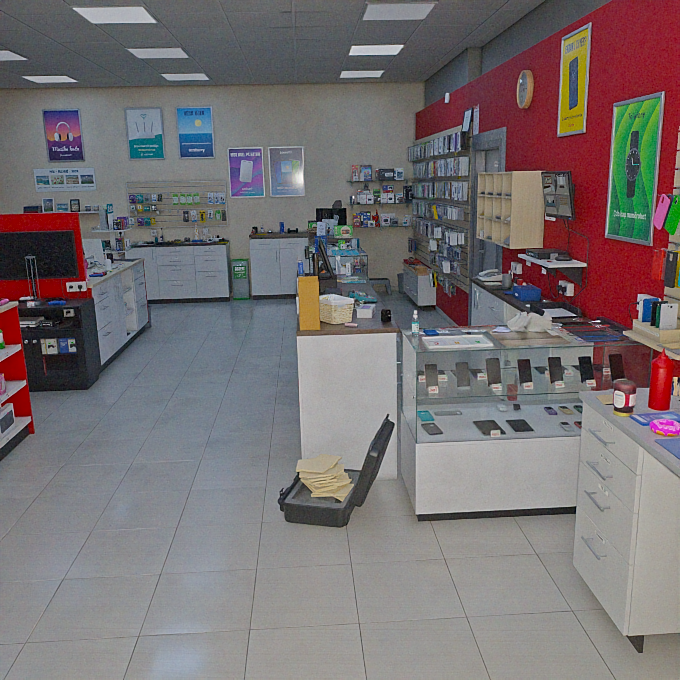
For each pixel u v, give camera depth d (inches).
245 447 186.86
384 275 433.26
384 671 100.89
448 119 321.54
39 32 255.13
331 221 390.44
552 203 181.37
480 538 137.18
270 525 144.33
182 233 419.64
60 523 147.42
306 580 124.23
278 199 418.27
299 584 123.06
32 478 170.45
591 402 108.94
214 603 118.12
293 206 419.79
